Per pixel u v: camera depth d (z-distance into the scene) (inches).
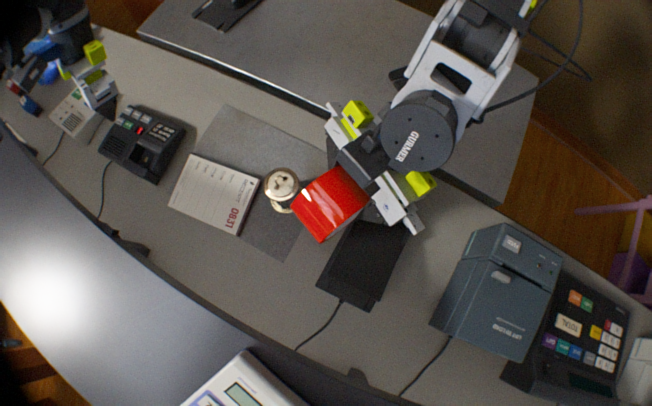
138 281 13.03
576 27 37.53
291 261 22.18
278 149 23.65
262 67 25.65
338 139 16.60
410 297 22.11
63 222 13.25
